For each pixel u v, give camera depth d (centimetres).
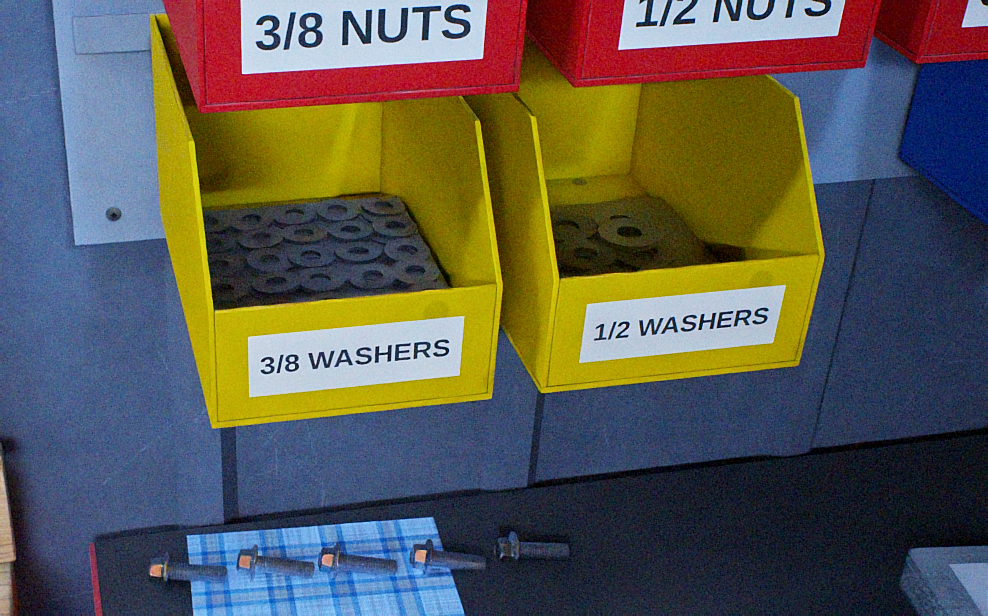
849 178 96.6
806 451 109.9
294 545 99.2
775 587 96.0
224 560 97.8
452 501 103.8
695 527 101.5
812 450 112.1
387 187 86.2
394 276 73.1
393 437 103.2
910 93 94.0
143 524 102.8
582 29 60.6
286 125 84.5
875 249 102.9
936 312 107.2
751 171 75.3
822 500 104.3
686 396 106.6
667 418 107.4
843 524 101.9
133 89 83.2
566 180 90.2
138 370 95.8
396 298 65.8
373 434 102.6
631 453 108.5
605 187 89.4
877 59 92.1
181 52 64.3
